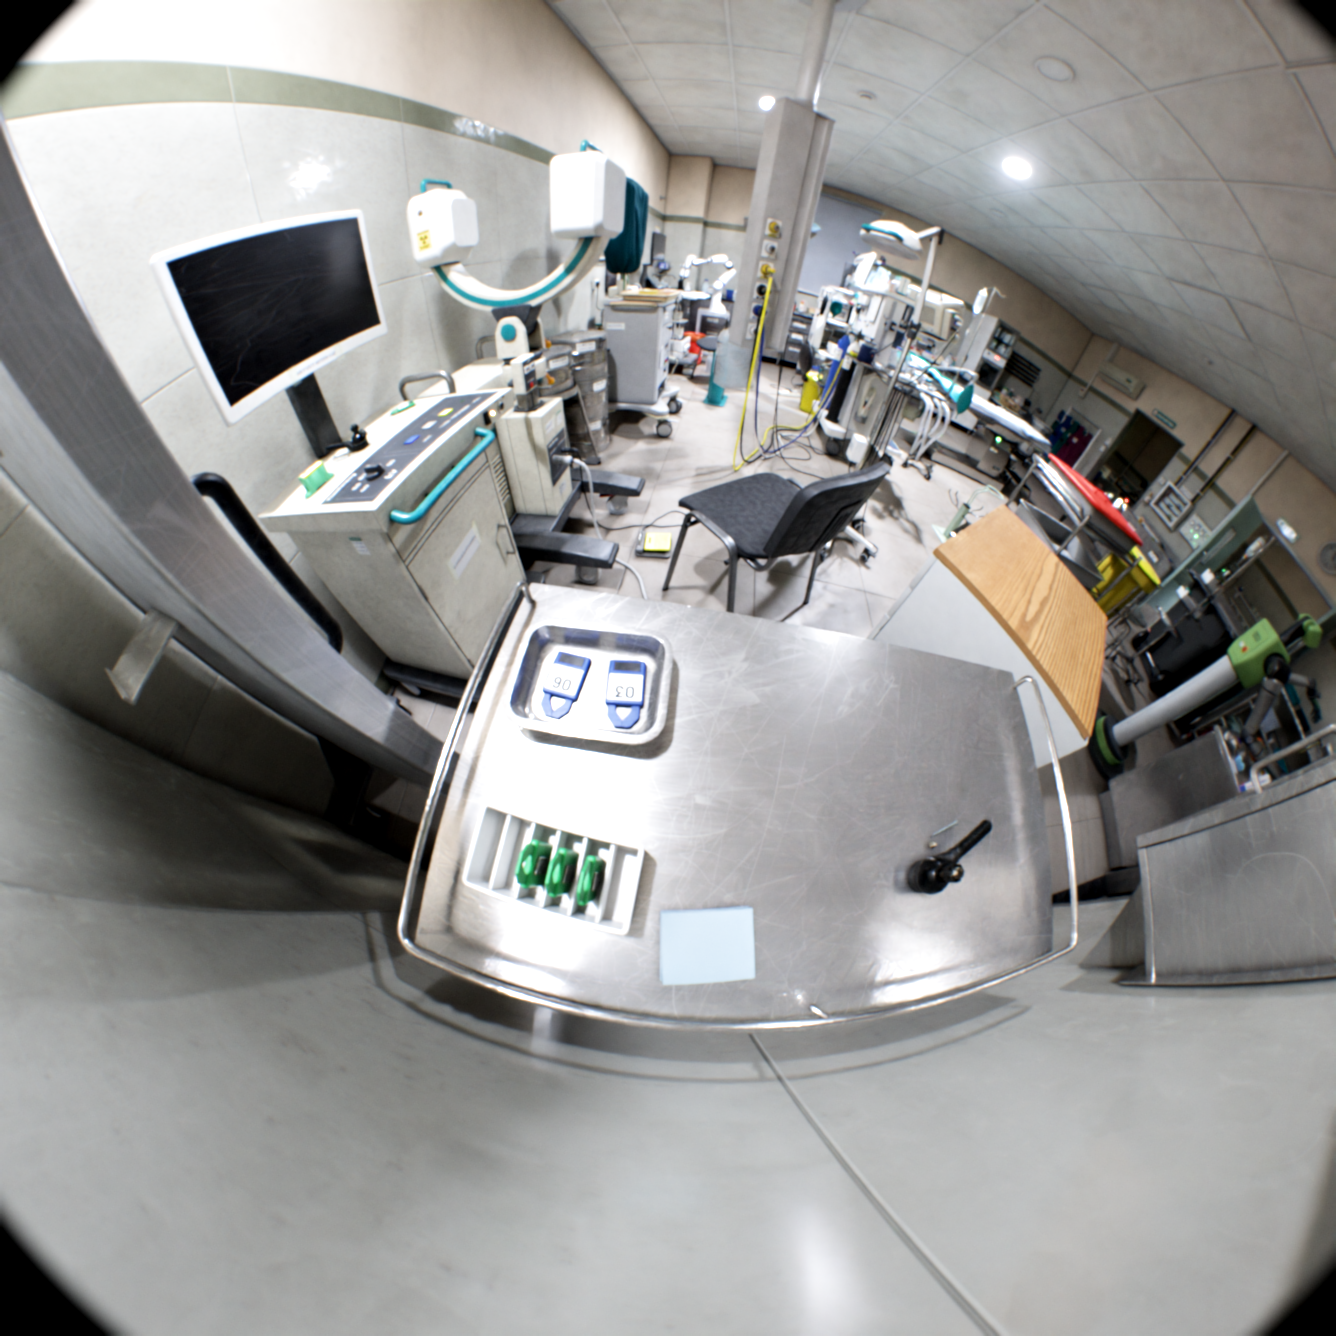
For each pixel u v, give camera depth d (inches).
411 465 20.40
